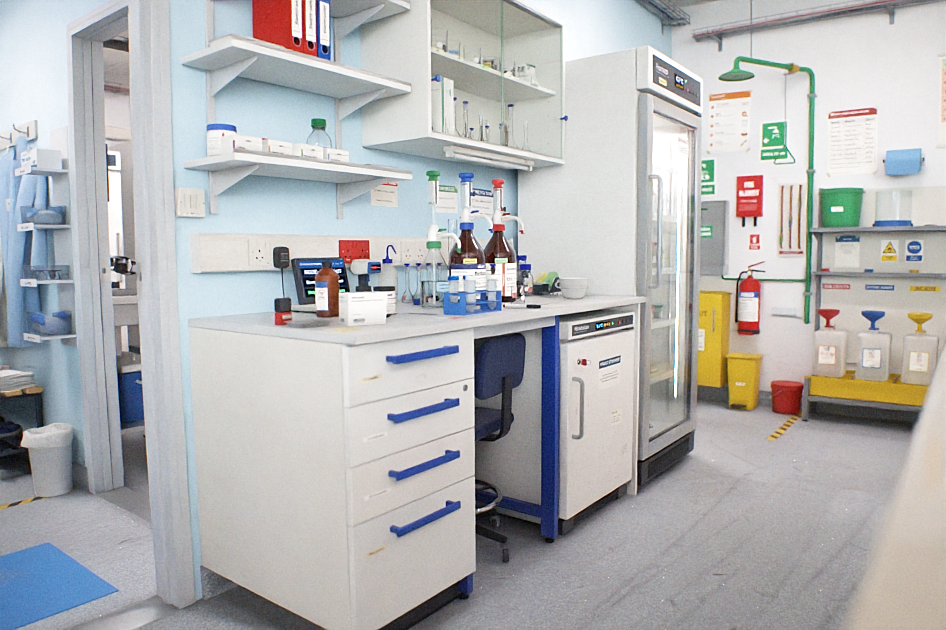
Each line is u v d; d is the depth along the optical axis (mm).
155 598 2104
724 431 4102
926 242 4074
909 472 559
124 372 3345
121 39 4519
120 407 3379
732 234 4816
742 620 1964
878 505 2838
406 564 1817
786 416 4451
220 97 2091
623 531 2637
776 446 3761
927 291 4091
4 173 3235
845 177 4339
